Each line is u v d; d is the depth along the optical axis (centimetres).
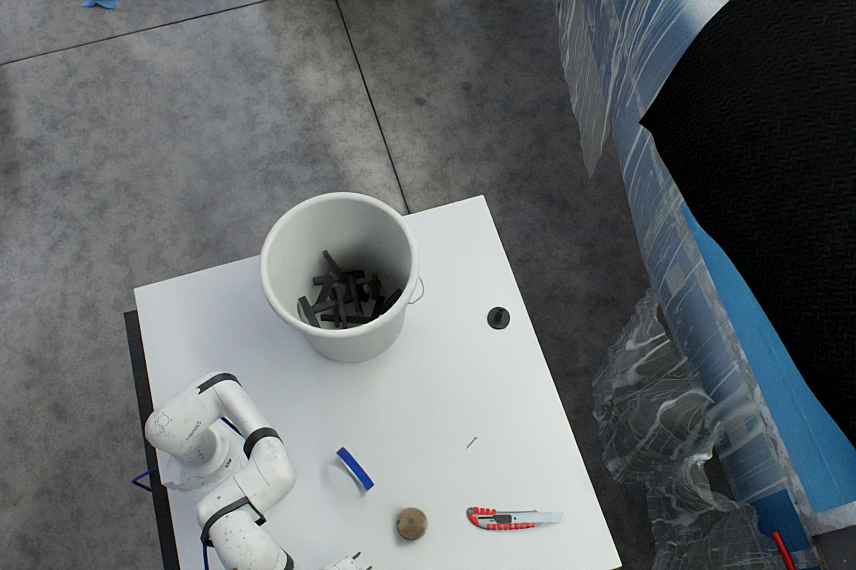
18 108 299.1
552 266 271.9
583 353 259.4
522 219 279.1
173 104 299.4
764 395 132.4
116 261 273.6
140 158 290.0
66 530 238.4
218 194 283.9
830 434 118.7
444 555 153.8
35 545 236.7
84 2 319.0
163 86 302.7
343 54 308.2
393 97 300.0
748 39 132.0
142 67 306.3
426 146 291.3
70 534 237.9
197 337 171.8
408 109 297.8
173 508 157.6
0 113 298.3
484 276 177.1
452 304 174.5
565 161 288.4
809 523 127.1
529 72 304.2
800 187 121.8
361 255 172.1
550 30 312.2
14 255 274.8
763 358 130.8
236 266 178.4
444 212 183.5
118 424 251.1
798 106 123.4
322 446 162.3
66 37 312.3
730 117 132.3
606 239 275.8
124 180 286.4
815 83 122.0
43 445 248.6
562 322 263.8
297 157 289.8
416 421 164.2
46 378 257.2
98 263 273.4
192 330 172.4
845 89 119.3
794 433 126.2
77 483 243.9
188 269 272.3
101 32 313.2
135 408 253.1
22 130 295.2
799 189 121.8
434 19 314.8
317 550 154.3
